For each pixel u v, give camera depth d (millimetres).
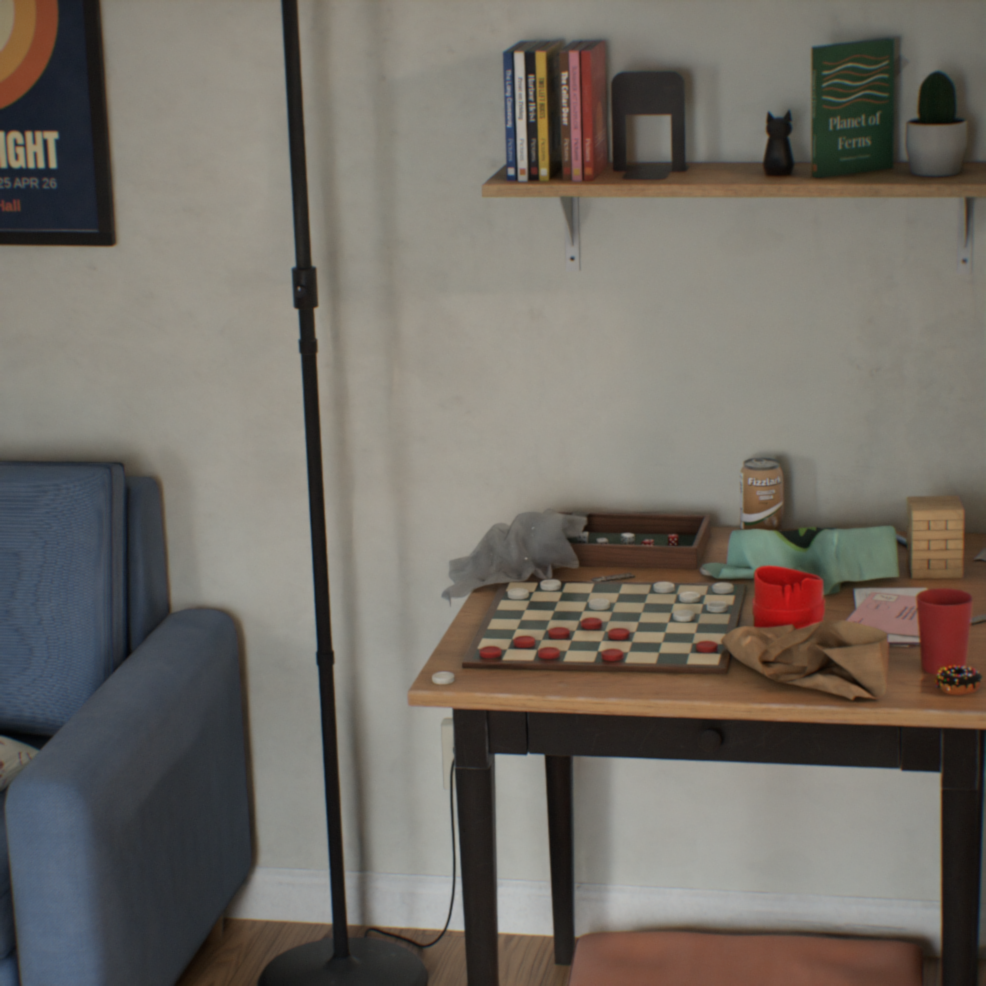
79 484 4287
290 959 4501
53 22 4320
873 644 3549
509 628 3862
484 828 3756
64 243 4415
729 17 4125
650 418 4331
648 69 4171
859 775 4436
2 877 3889
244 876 4585
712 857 4528
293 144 4064
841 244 4191
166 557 4565
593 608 3928
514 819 4579
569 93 4036
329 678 4307
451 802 4444
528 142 4087
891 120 4056
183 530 4545
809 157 4162
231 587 4557
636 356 4306
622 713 3612
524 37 4194
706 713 3588
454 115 4251
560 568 4147
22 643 4296
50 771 3835
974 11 4052
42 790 3806
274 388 4440
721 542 4244
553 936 4495
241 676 4601
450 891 4628
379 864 4652
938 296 4185
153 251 4413
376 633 4530
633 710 3607
